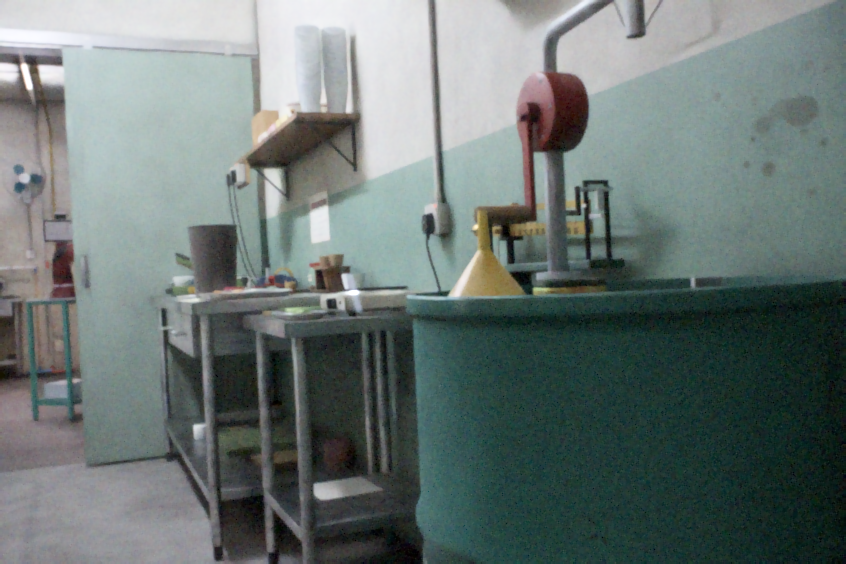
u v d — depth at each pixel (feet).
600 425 2.812
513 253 6.382
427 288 8.305
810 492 2.883
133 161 14.276
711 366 2.767
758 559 2.787
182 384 14.568
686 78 4.650
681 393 2.765
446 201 7.767
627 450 2.790
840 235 3.762
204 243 11.201
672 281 4.435
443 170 7.794
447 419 3.223
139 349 14.302
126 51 14.241
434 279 8.127
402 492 8.262
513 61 6.460
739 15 4.263
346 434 11.207
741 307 2.753
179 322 10.112
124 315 14.213
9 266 29.831
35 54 13.836
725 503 2.777
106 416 14.100
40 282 30.207
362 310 7.310
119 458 14.175
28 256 29.952
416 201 8.457
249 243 15.015
